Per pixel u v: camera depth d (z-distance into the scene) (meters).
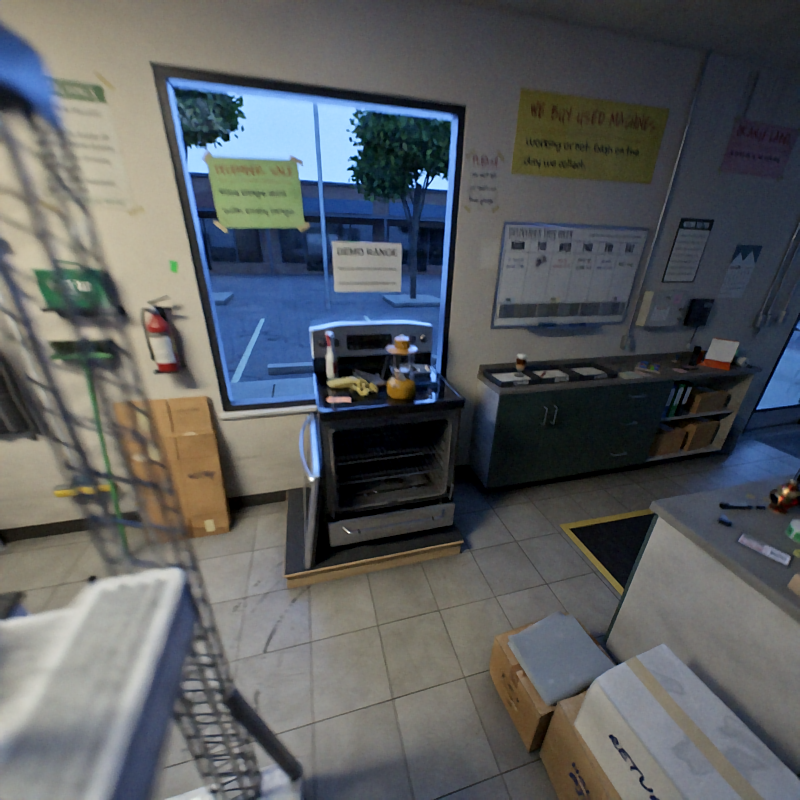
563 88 2.009
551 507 2.649
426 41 1.763
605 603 1.944
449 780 1.286
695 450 3.230
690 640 1.239
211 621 0.825
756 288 3.013
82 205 0.477
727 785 0.842
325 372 2.162
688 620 1.240
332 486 1.917
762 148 2.490
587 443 2.756
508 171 2.112
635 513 2.609
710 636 1.172
